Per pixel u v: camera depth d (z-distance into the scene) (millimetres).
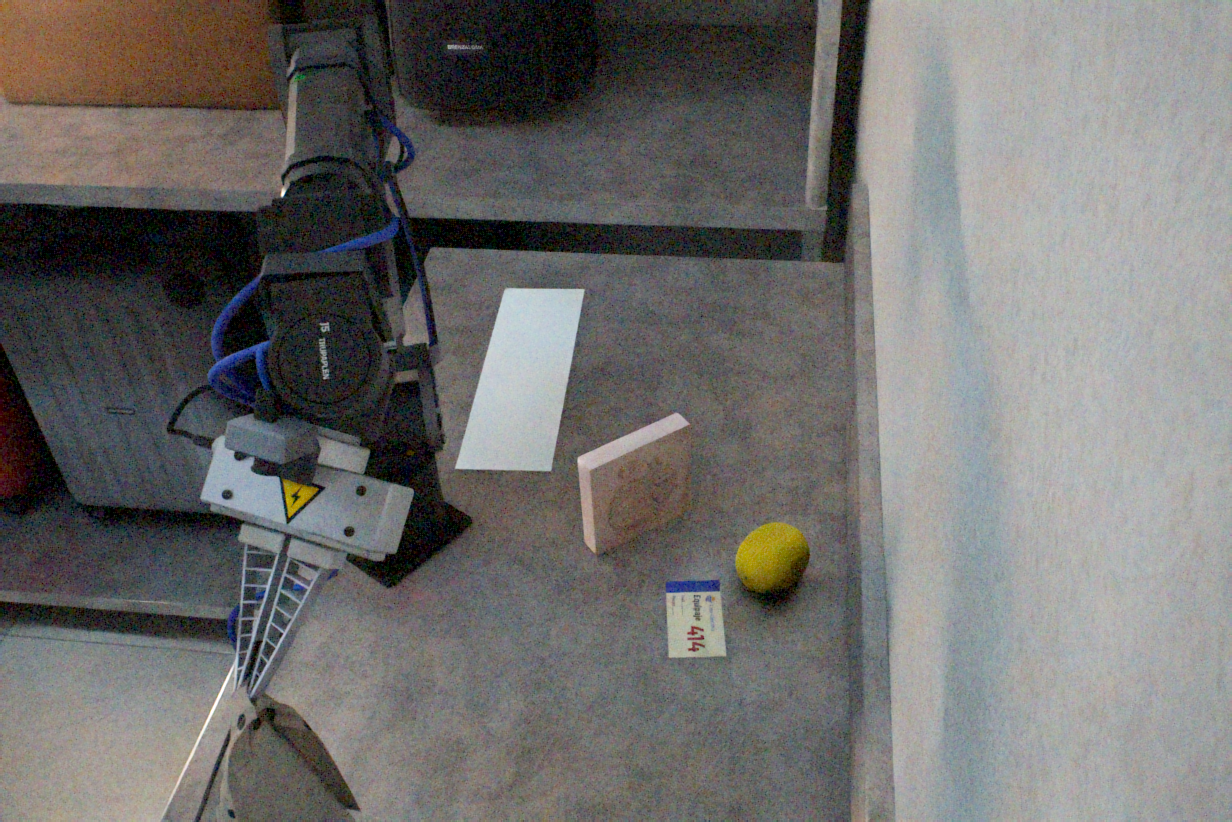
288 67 901
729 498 1075
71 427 1965
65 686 2016
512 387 1208
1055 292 375
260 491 704
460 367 1239
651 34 1753
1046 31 411
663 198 1388
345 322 640
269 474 654
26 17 1563
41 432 2154
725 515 1059
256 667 704
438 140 1522
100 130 1583
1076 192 355
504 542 1044
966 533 519
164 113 1615
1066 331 358
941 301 643
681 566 1014
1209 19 248
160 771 1880
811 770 858
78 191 1477
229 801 752
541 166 1459
